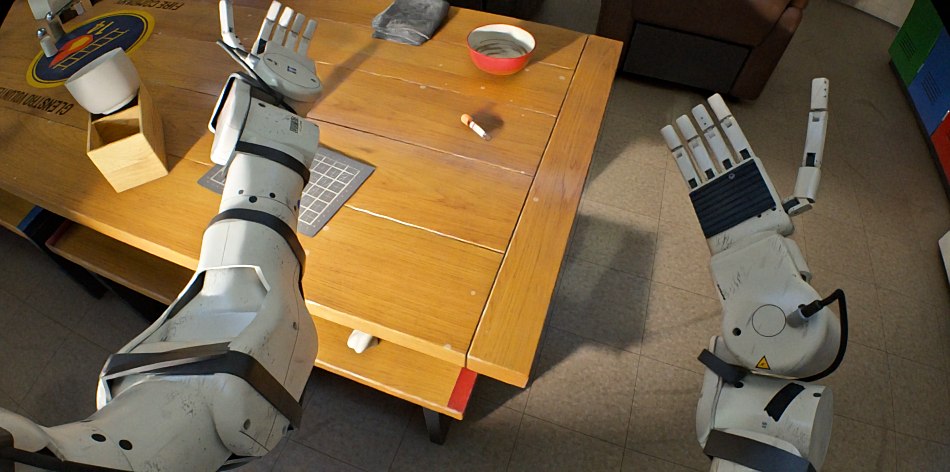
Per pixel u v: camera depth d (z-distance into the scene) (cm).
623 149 198.9
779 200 40.3
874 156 206.8
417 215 74.7
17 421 14.9
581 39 108.9
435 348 62.4
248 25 109.8
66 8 113.3
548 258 70.4
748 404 35.1
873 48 278.6
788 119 219.0
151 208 73.9
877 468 121.1
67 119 88.1
